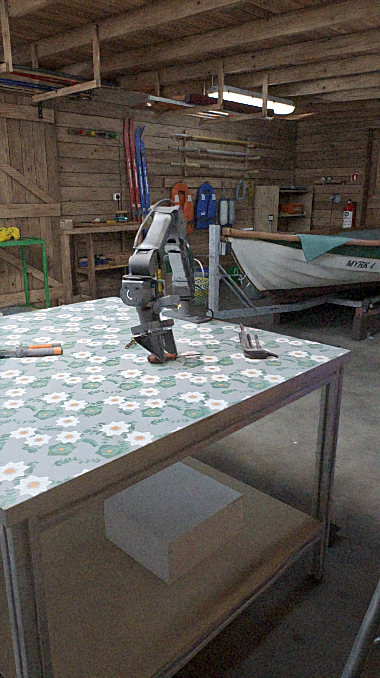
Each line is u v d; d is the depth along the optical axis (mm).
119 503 1398
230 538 1436
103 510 1570
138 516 1342
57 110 4770
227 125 6483
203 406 1030
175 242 1516
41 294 4957
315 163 7481
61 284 5102
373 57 4066
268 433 2578
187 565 1309
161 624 1154
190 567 1321
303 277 3749
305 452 2389
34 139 4623
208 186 6355
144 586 1266
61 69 4853
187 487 1474
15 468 798
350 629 1418
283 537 1447
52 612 1187
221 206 6603
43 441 885
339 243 3551
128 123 5377
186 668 1301
